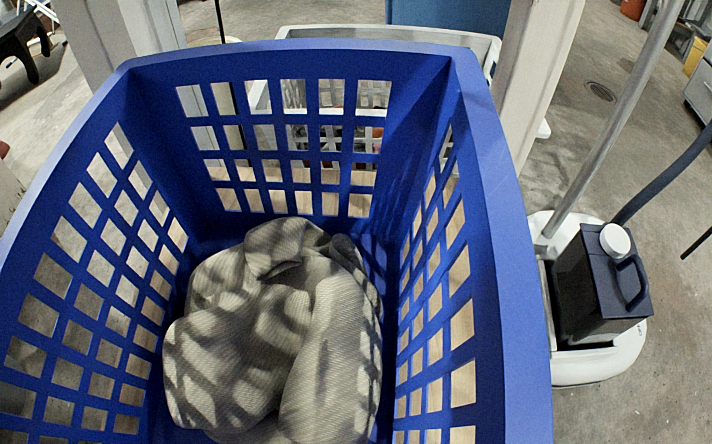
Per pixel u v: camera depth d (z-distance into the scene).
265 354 0.372
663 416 0.506
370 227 0.490
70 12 0.276
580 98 1.117
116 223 0.326
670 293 0.670
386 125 0.369
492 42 0.794
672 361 0.573
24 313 0.667
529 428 0.134
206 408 0.315
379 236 0.498
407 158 0.399
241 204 0.477
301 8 1.524
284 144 0.399
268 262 0.407
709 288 0.663
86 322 0.274
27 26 1.270
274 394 0.342
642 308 0.355
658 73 1.367
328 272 0.405
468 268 0.472
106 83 0.310
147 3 0.395
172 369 0.337
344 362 0.347
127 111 0.332
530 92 0.353
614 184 0.874
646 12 1.677
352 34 0.824
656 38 0.256
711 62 0.921
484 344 0.178
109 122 0.306
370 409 0.330
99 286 0.297
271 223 0.440
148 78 0.334
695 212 0.816
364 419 0.320
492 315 0.176
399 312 0.406
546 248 0.587
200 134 0.652
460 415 0.187
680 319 0.627
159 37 0.450
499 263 0.183
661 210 0.821
